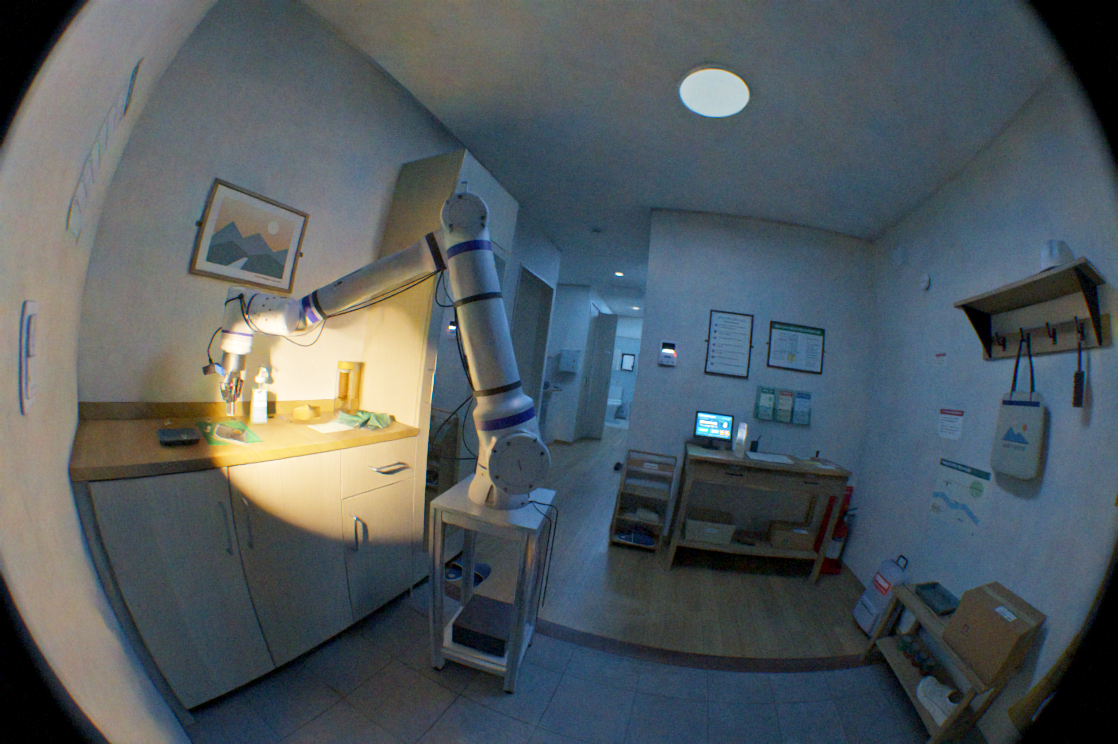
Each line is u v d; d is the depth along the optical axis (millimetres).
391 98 1263
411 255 886
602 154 1851
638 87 1224
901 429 1399
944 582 647
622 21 856
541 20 898
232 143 661
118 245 382
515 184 2383
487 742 642
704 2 670
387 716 647
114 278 392
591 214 2761
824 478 1614
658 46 949
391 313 1415
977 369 764
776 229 2124
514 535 889
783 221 2094
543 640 1220
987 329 668
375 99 1179
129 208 385
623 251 3553
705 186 1963
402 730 608
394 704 709
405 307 1388
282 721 436
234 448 632
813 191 1598
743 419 2178
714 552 2141
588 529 2464
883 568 1046
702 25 780
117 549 239
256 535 647
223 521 554
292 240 1015
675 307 2374
